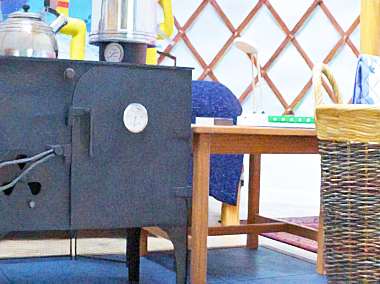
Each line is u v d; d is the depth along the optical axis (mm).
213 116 2975
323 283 2095
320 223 2222
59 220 1550
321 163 1682
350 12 4875
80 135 1566
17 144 1500
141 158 1639
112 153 1605
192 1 5028
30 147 1514
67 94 1561
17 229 1506
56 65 1547
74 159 1563
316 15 4947
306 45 4965
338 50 4911
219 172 2996
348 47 4887
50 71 1541
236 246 2692
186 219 1712
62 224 1554
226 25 5037
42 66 1532
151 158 1651
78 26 3351
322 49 4940
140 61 1888
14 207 1495
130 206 1630
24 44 1682
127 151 1622
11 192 1500
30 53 1686
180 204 1690
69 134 1567
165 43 5022
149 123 1645
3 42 1686
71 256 2316
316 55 4951
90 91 1575
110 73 1596
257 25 5022
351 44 4839
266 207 4071
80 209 1573
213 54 5036
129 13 1833
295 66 4980
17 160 1442
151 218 1656
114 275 2121
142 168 1641
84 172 1575
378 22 2228
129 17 1833
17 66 1505
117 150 1610
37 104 1518
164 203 1670
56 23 1815
